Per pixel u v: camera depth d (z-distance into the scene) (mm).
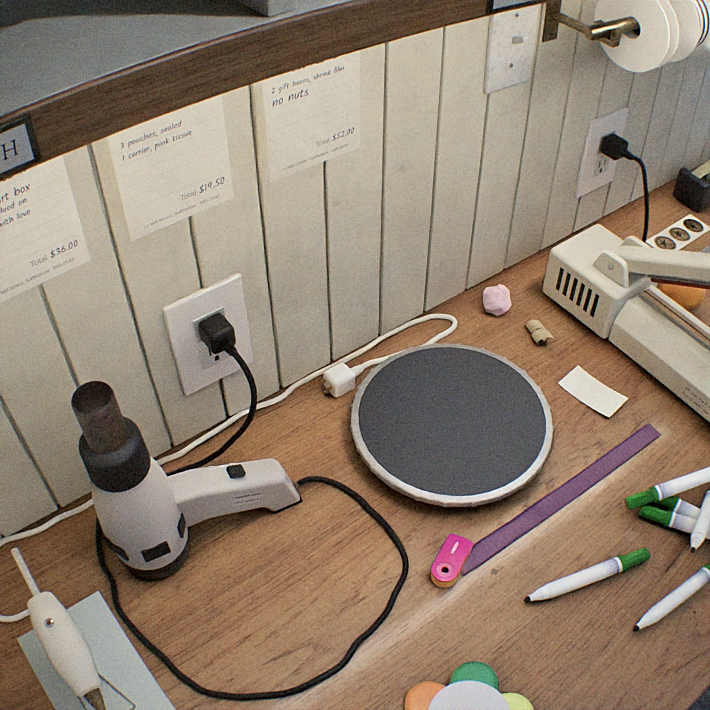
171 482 679
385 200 789
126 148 543
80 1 399
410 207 821
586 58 849
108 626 667
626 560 702
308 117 635
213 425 838
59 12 389
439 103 752
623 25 713
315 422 844
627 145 956
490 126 819
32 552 721
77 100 315
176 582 706
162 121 548
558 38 795
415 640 667
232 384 816
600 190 1059
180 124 560
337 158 710
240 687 633
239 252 706
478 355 872
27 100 309
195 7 378
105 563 712
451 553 716
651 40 720
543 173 941
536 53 792
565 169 967
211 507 697
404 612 687
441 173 818
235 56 354
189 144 577
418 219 842
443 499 740
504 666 647
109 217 593
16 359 613
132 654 649
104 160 556
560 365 903
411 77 702
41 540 731
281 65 374
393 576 714
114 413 561
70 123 320
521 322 954
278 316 796
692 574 704
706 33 757
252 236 704
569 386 879
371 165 744
